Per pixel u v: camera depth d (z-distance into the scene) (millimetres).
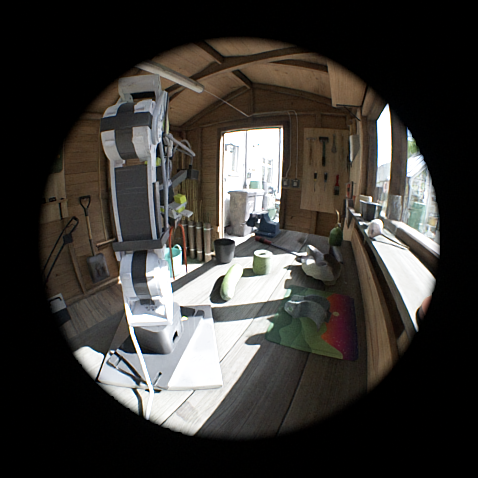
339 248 880
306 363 276
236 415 184
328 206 1749
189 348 296
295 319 398
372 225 314
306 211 1965
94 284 1737
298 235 1090
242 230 3960
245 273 627
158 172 430
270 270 628
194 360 270
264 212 1100
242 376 257
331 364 263
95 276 1632
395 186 423
